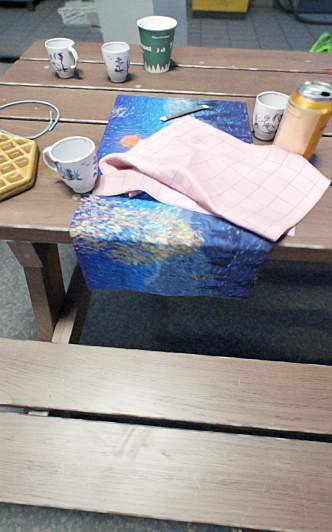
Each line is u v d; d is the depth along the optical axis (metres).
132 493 0.468
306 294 1.188
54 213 0.432
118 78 0.680
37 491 0.469
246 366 0.589
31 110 0.609
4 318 1.113
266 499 0.465
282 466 0.491
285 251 0.411
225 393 0.558
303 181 0.463
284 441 0.512
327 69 0.745
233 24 3.186
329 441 0.883
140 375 0.577
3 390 0.558
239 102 0.637
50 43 0.673
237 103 0.634
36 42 0.838
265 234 0.391
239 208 0.427
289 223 0.413
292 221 0.420
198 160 0.471
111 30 1.918
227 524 0.447
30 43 2.793
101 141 0.543
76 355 0.599
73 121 0.592
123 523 0.769
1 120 0.585
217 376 0.577
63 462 0.492
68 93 0.656
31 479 0.478
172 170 0.436
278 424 0.528
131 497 0.465
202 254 0.423
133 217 0.424
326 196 0.459
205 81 0.699
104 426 0.524
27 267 0.581
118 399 0.551
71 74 0.701
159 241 0.409
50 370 0.581
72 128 0.570
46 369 0.582
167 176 0.442
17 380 0.569
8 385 0.564
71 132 0.561
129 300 1.164
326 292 1.194
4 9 3.418
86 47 0.819
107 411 0.538
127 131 0.564
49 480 0.477
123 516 0.778
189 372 0.581
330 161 0.514
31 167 0.466
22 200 0.448
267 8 3.554
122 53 0.636
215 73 0.726
